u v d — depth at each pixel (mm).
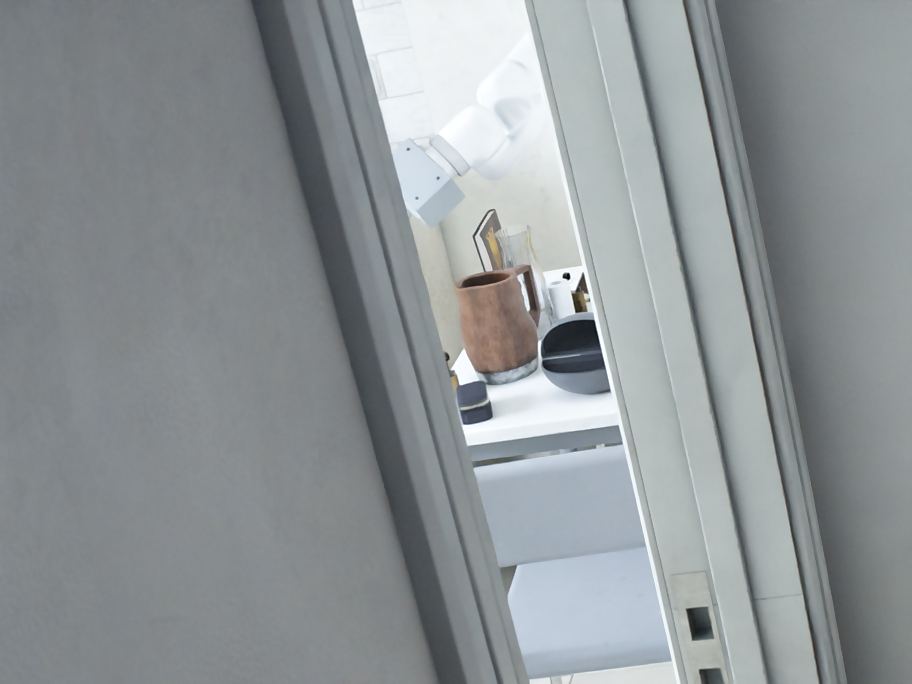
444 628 727
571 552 2842
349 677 650
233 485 582
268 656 588
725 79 1595
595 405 3121
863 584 1850
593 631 2970
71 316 500
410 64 4248
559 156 1622
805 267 1745
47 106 502
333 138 668
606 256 1636
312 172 670
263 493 603
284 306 642
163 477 538
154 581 523
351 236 678
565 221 4303
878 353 1759
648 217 1602
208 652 549
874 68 1662
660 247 1609
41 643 461
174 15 588
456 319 4390
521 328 3293
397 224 716
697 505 1692
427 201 3038
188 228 577
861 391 1777
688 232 1611
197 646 543
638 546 2823
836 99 1681
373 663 673
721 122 1578
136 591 512
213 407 577
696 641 1754
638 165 1587
